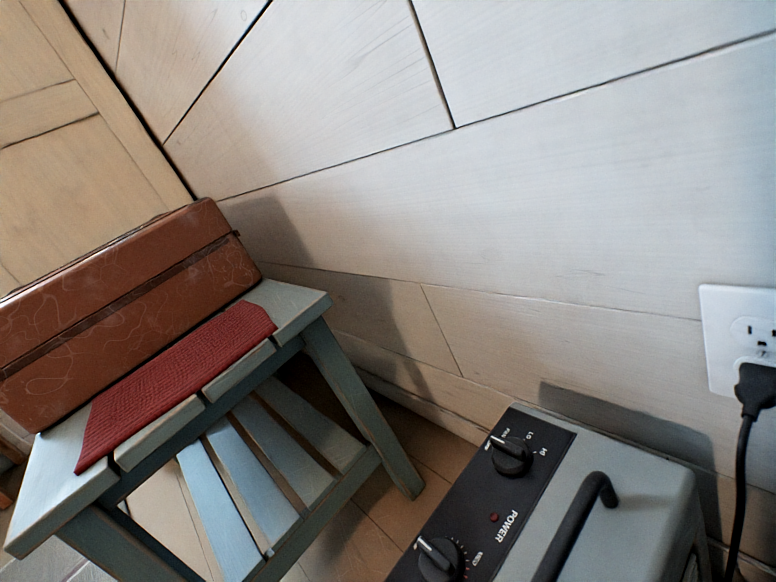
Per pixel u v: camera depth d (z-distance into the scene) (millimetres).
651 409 400
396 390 909
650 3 221
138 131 1075
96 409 511
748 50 204
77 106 991
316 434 725
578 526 271
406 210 492
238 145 739
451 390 715
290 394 877
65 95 975
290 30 445
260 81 553
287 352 554
